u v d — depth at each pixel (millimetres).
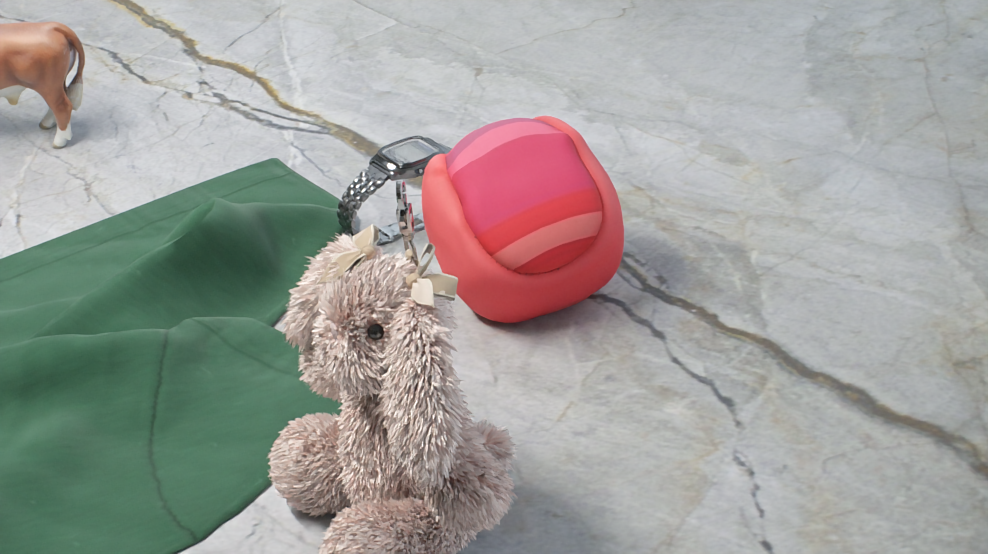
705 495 929
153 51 1418
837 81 1257
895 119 1208
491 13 1404
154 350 1042
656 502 929
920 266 1069
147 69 1394
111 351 1038
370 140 1265
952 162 1157
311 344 952
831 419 966
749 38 1323
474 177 1042
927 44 1285
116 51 1426
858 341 1018
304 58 1379
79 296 1139
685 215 1142
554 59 1331
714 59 1303
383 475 900
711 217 1137
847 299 1051
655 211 1150
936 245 1085
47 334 1065
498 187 1038
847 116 1218
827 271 1076
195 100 1344
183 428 1019
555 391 1013
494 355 1046
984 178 1138
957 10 1321
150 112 1337
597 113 1260
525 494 945
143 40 1436
